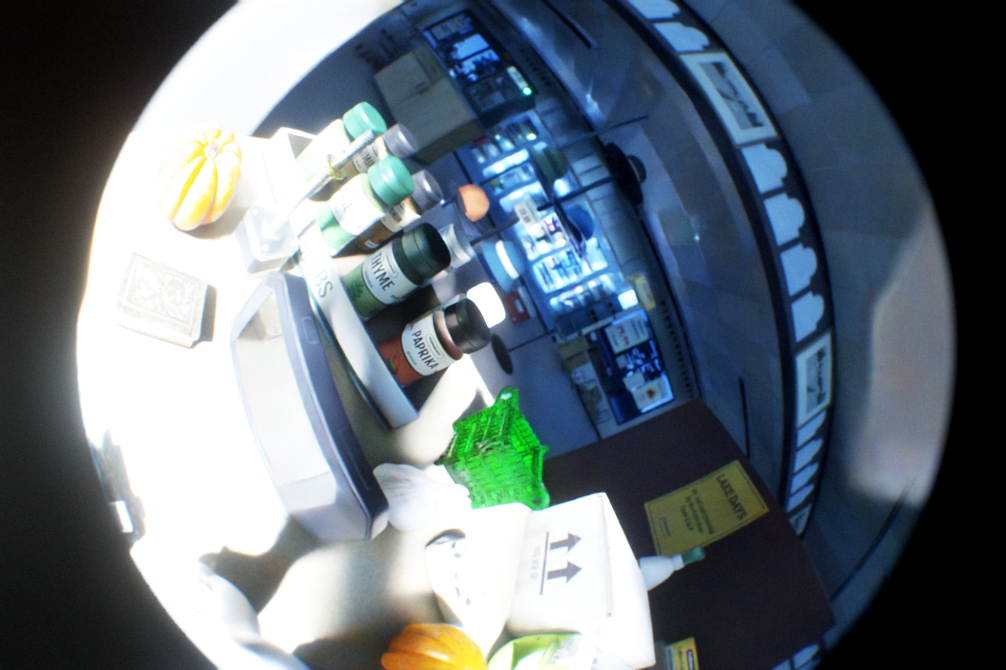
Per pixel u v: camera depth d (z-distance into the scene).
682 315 5.866
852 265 1.519
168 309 0.079
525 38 4.356
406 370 0.260
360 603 0.133
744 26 0.920
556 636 0.213
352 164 0.276
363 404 0.245
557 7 2.328
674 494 1.369
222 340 0.130
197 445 0.089
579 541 0.340
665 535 1.164
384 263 0.231
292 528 0.126
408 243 0.227
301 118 1.261
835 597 1.208
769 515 0.879
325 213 0.220
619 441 2.046
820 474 2.680
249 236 0.144
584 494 1.735
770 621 0.429
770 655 0.279
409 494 0.191
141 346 0.063
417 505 0.191
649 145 3.436
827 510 2.405
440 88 2.648
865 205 1.013
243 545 0.087
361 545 0.168
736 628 0.510
